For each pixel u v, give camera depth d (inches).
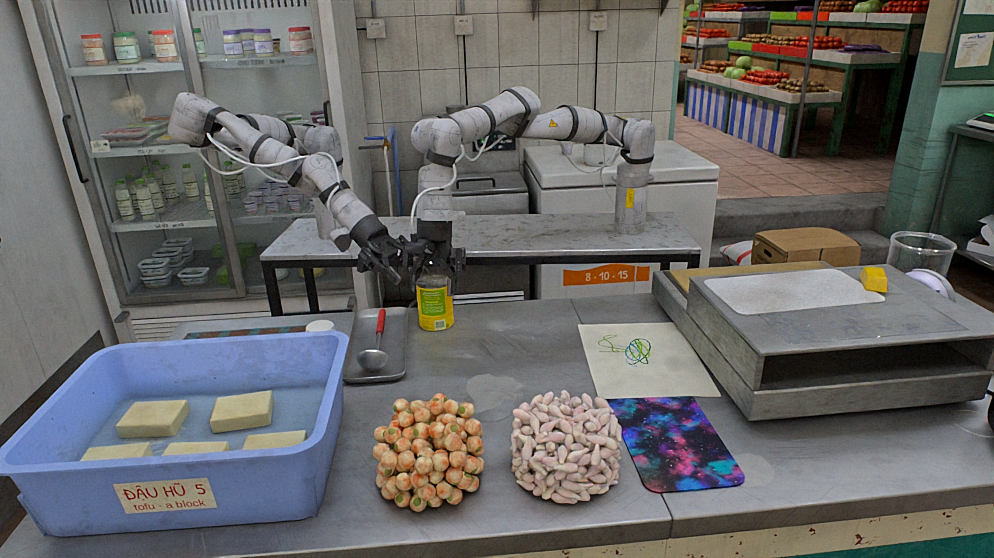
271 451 30.07
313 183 54.73
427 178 49.14
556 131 61.53
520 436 34.29
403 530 32.09
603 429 34.14
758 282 45.49
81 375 37.08
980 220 130.88
